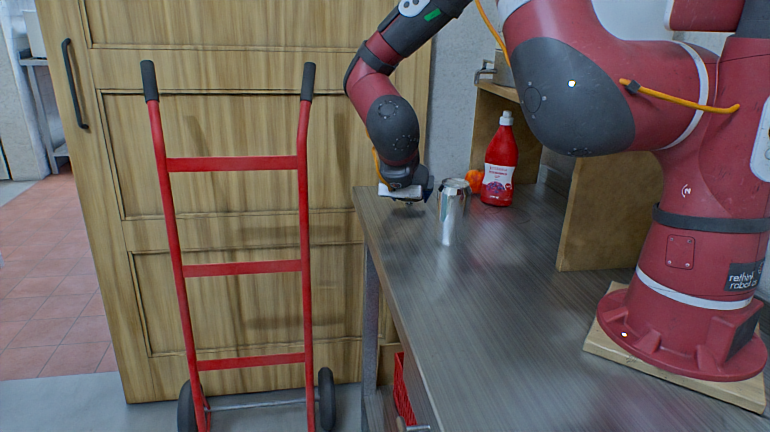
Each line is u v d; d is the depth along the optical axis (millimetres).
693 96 552
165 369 1652
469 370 627
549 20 544
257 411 1682
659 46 560
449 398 580
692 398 591
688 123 568
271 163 1154
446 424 543
